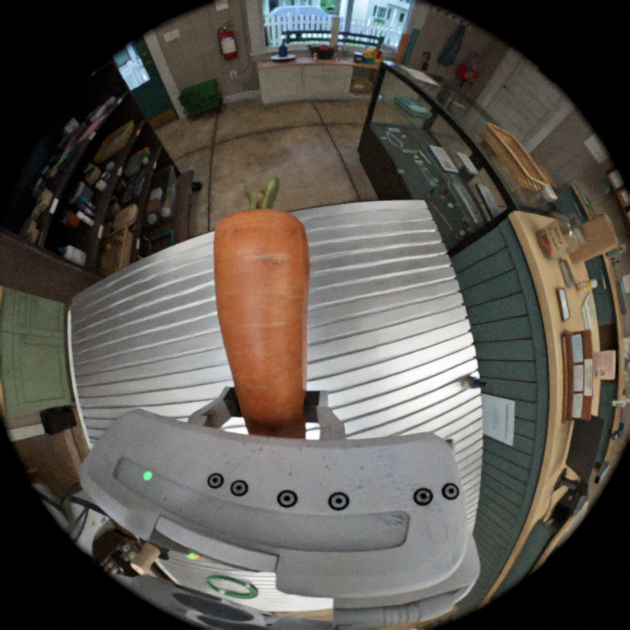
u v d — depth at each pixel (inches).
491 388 26.34
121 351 16.31
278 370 4.27
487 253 23.38
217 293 4.20
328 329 17.97
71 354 15.45
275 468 2.94
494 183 17.83
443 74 48.98
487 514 21.40
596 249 10.56
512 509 15.62
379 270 19.01
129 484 2.07
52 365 30.94
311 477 2.77
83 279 16.86
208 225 51.22
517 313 20.08
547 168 40.20
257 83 56.07
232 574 12.36
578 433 10.23
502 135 16.99
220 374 16.87
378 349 17.96
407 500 2.17
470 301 29.54
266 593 11.68
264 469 2.91
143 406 15.76
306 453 3.22
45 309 30.54
